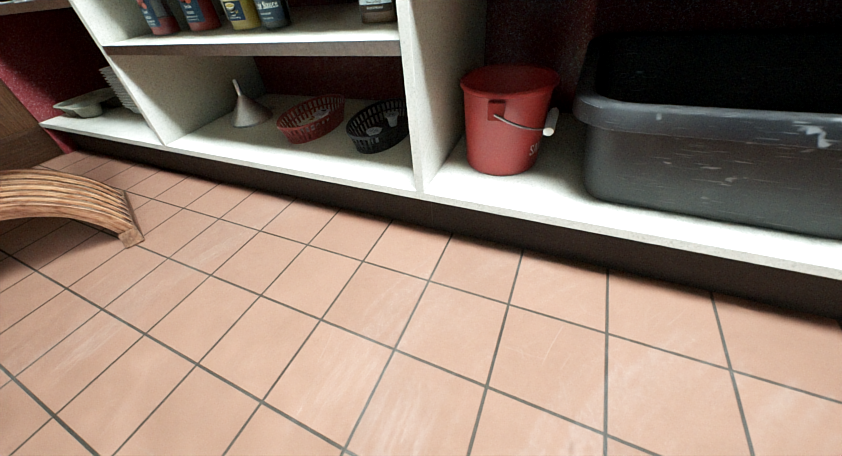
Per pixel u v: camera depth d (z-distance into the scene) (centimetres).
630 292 56.4
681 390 44.2
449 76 61.8
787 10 56.0
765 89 60.0
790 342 47.3
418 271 65.4
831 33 53.4
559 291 58.2
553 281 59.9
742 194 43.7
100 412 50.8
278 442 44.9
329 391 49.3
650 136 43.5
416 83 49.5
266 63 112.9
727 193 44.4
